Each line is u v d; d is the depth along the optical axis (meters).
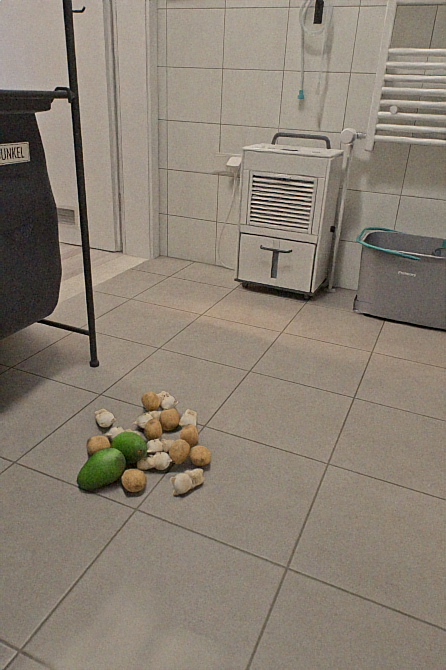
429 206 1.886
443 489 1.058
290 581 0.843
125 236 2.393
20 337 1.599
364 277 1.825
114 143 2.248
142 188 2.256
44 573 0.836
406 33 1.713
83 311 1.802
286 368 1.493
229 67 1.986
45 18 2.127
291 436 1.198
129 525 0.935
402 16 1.699
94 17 2.039
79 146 1.196
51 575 0.833
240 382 1.410
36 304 1.240
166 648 0.733
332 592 0.828
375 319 1.852
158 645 0.737
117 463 1.007
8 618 0.764
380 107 1.775
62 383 1.365
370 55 1.779
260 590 0.825
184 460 1.073
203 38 1.984
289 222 1.879
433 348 1.657
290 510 0.986
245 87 1.990
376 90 1.744
